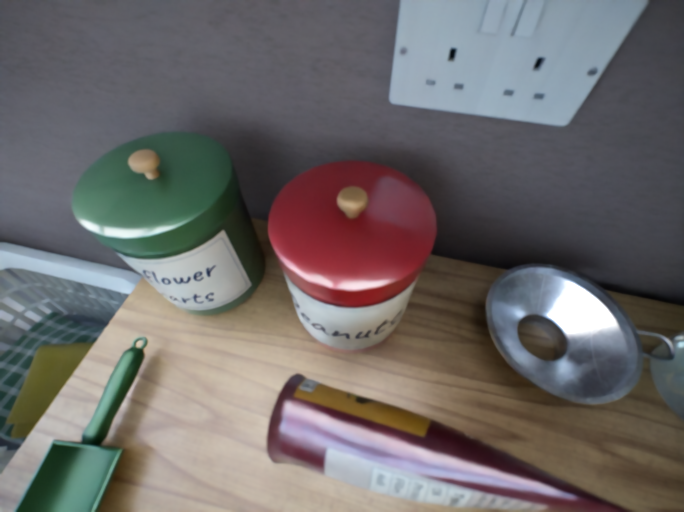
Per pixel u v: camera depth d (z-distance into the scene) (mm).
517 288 345
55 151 476
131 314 374
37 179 561
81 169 498
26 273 614
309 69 275
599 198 305
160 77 321
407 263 223
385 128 303
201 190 265
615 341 307
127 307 380
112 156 291
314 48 260
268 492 278
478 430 304
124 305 381
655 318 368
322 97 293
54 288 642
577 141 266
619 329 310
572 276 334
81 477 283
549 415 311
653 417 309
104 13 281
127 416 313
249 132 350
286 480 283
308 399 216
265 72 288
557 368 306
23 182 584
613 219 320
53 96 382
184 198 259
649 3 190
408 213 248
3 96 405
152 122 375
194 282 308
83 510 270
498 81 237
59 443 268
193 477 284
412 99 264
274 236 238
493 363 340
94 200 259
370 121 301
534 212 339
